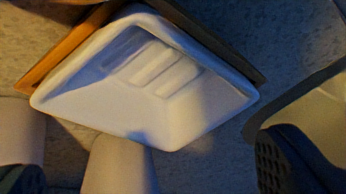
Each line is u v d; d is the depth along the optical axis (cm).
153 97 21.5
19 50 19.4
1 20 17.7
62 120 25.1
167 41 14.3
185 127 21.7
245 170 39.3
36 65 15.7
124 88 19.9
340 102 66.7
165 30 13.8
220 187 41.7
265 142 8.3
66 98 16.9
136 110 20.3
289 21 21.9
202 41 16.6
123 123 19.3
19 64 20.2
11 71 20.5
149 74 19.4
